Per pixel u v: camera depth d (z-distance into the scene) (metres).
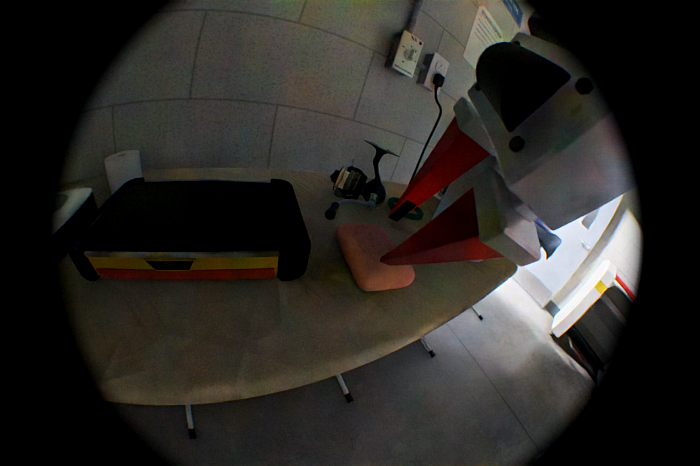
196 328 0.105
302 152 0.485
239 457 0.404
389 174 0.651
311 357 0.118
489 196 0.060
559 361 1.054
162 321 0.096
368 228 0.225
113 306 0.081
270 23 0.254
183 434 0.379
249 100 0.351
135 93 0.206
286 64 0.331
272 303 0.144
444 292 0.209
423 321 0.167
